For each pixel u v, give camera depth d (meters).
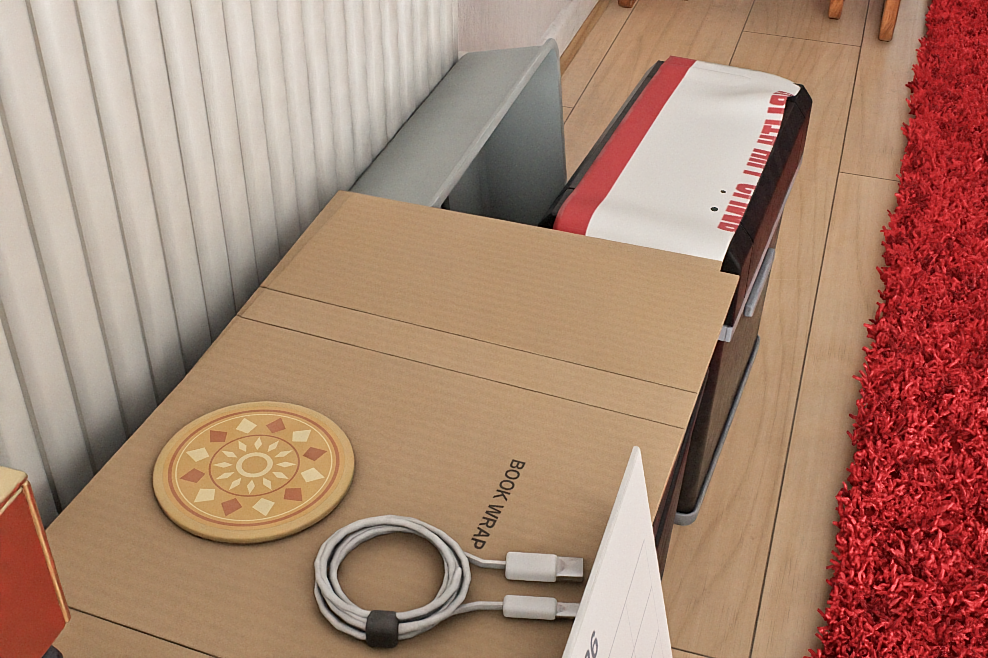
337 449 0.612
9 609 0.079
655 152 1.000
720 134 1.025
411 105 1.029
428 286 0.740
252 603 0.537
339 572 0.553
